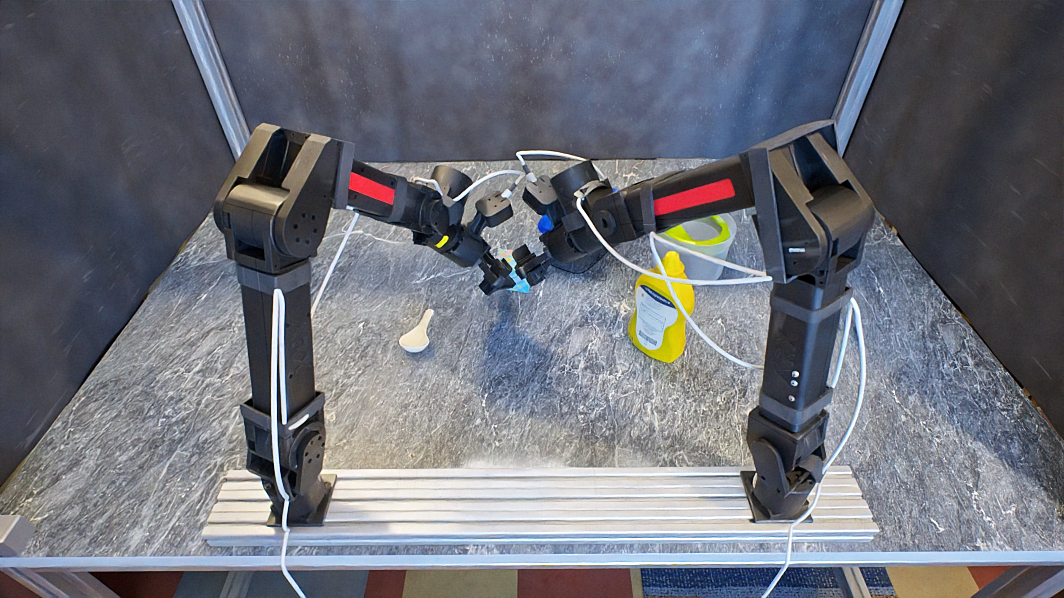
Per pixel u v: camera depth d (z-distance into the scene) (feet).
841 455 2.601
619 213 2.225
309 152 1.733
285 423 1.956
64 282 2.892
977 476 2.514
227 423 2.774
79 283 2.982
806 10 3.901
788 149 1.681
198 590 4.898
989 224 3.086
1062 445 2.625
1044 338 2.757
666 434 2.696
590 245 2.529
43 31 2.769
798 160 1.734
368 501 2.373
